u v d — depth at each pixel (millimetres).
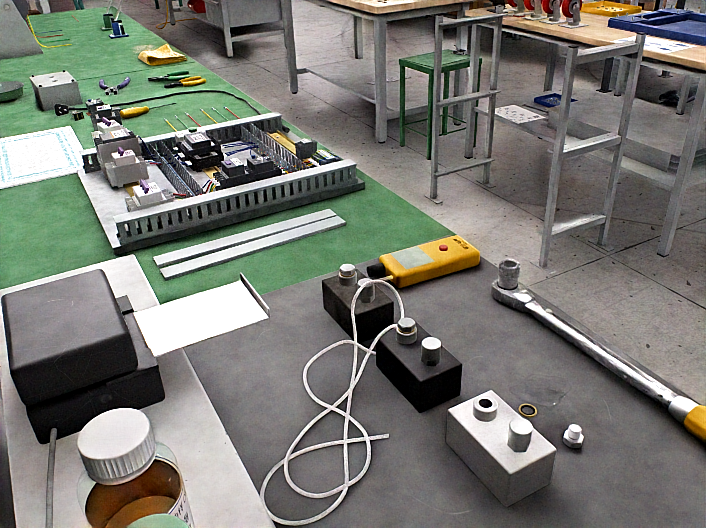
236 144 1568
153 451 392
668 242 2603
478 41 3303
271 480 662
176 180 1377
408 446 695
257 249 1192
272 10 6020
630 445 685
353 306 823
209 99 2062
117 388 550
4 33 2642
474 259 997
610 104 3174
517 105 3482
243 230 1272
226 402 765
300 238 1233
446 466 670
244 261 1167
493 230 2893
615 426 709
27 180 1524
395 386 775
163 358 636
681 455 671
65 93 2028
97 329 539
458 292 948
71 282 606
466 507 625
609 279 2513
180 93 2122
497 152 3701
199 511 479
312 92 4894
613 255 2668
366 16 3629
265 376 803
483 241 2810
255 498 487
